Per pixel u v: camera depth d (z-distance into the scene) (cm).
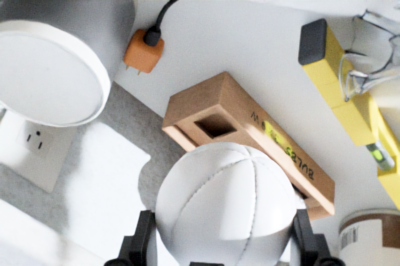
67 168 57.2
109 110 63.9
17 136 53.8
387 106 58.7
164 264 61.6
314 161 67.2
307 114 61.6
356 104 53.2
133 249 25.1
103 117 62.9
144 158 65.0
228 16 53.5
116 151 62.5
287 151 63.1
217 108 58.9
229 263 25.8
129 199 61.4
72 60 43.5
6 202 51.4
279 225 26.0
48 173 54.8
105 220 58.2
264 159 27.3
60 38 42.5
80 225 55.9
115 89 65.6
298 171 63.7
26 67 45.0
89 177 58.7
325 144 64.8
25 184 53.4
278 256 26.8
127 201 61.1
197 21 54.6
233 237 25.3
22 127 54.5
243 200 25.4
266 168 26.8
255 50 56.1
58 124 49.8
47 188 54.2
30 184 53.7
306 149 66.0
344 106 53.1
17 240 46.4
